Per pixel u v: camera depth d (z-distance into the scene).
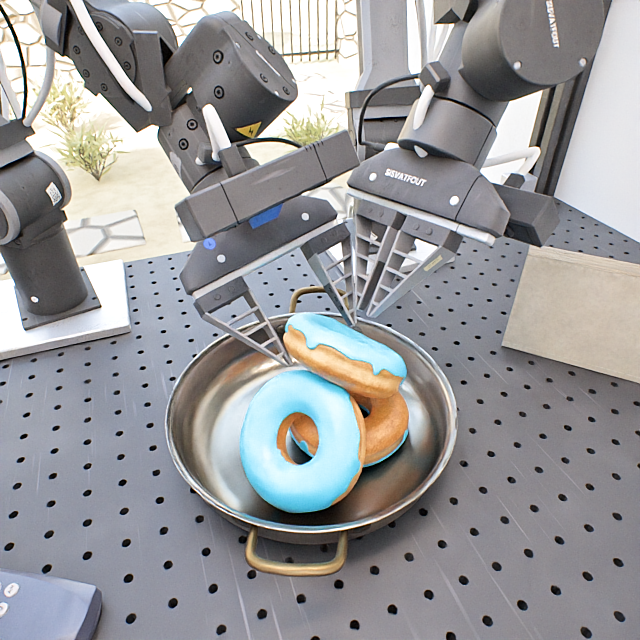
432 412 0.405
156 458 0.391
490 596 0.305
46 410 0.434
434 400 0.406
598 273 0.406
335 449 0.322
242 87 0.319
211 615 0.299
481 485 0.367
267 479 0.337
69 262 0.509
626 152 0.642
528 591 0.307
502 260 0.623
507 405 0.430
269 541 0.336
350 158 0.332
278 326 0.462
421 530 0.340
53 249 0.486
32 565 0.325
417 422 0.411
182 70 0.333
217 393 0.436
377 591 0.309
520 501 0.356
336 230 0.397
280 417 0.355
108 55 0.325
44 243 0.477
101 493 0.367
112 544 0.336
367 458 0.364
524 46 0.254
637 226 0.651
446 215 0.317
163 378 0.463
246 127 0.342
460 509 0.352
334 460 0.321
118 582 0.316
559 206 0.745
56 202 0.486
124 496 0.365
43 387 0.456
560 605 0.301
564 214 0.723
